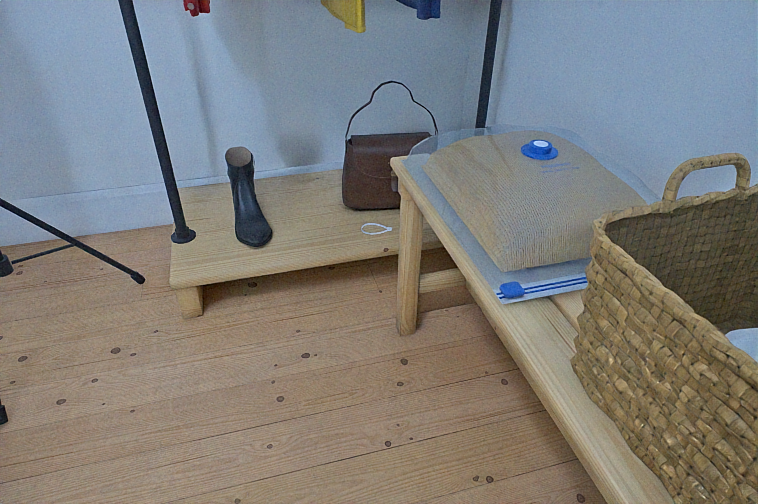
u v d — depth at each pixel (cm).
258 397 112.7
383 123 170.2
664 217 55.5
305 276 146.7
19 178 149.3
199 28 140.3
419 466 99.9
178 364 120.1
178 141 155.6
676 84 90.1
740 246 61.6
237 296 139.5
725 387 39.4
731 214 58.5
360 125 168.4
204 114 153.3
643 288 44.8
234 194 140.4
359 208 149.3
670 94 91.7
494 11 126.3
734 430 39.1
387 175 143.3
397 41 156.5
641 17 95.3
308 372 118.5
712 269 62.1
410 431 106.2
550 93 125.9
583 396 58.8
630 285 46.9
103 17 133.0
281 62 150.9
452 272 122.7
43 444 103.0
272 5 141.9
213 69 147.0
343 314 134.2
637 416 51.0
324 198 156.1
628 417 52.6
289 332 128.8
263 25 144.1
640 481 50.6
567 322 68.6
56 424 106.8
